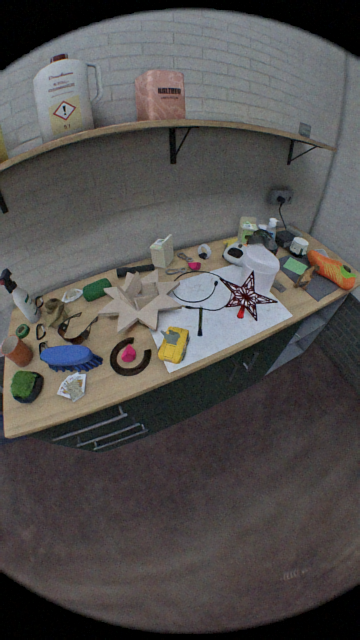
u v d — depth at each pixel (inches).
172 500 38.16
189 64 13.55
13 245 23.12
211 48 11.43
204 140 24.46
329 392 53.84
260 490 38.79
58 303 28.28
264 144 27.73
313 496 35.53
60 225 25.29
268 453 44.72
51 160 17.95
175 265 35.14
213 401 45.76
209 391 37.03
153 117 15.21
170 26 6.96
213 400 44.89
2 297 27.43
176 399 31.85
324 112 23.26
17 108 9.75
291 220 45.71
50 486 37.01
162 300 25.84
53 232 25.45
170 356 21.88
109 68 11.11
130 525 33.31
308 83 17.36
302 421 49.25
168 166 25.97
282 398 54.03
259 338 25.68
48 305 26.59
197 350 24.43
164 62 12.55
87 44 6.44
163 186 28.21
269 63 14.09
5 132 11.34
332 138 29.16
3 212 18.84
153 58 11.61
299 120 24.62
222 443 47.19
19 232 22.41
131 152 22.21
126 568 24.65
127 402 24.31
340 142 29.39
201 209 34.21
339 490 34.89
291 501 35.78
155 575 23.93
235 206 36.52
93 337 25.78
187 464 44.00
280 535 30.03
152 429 41.96
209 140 24.68
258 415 51.41
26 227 22.56
